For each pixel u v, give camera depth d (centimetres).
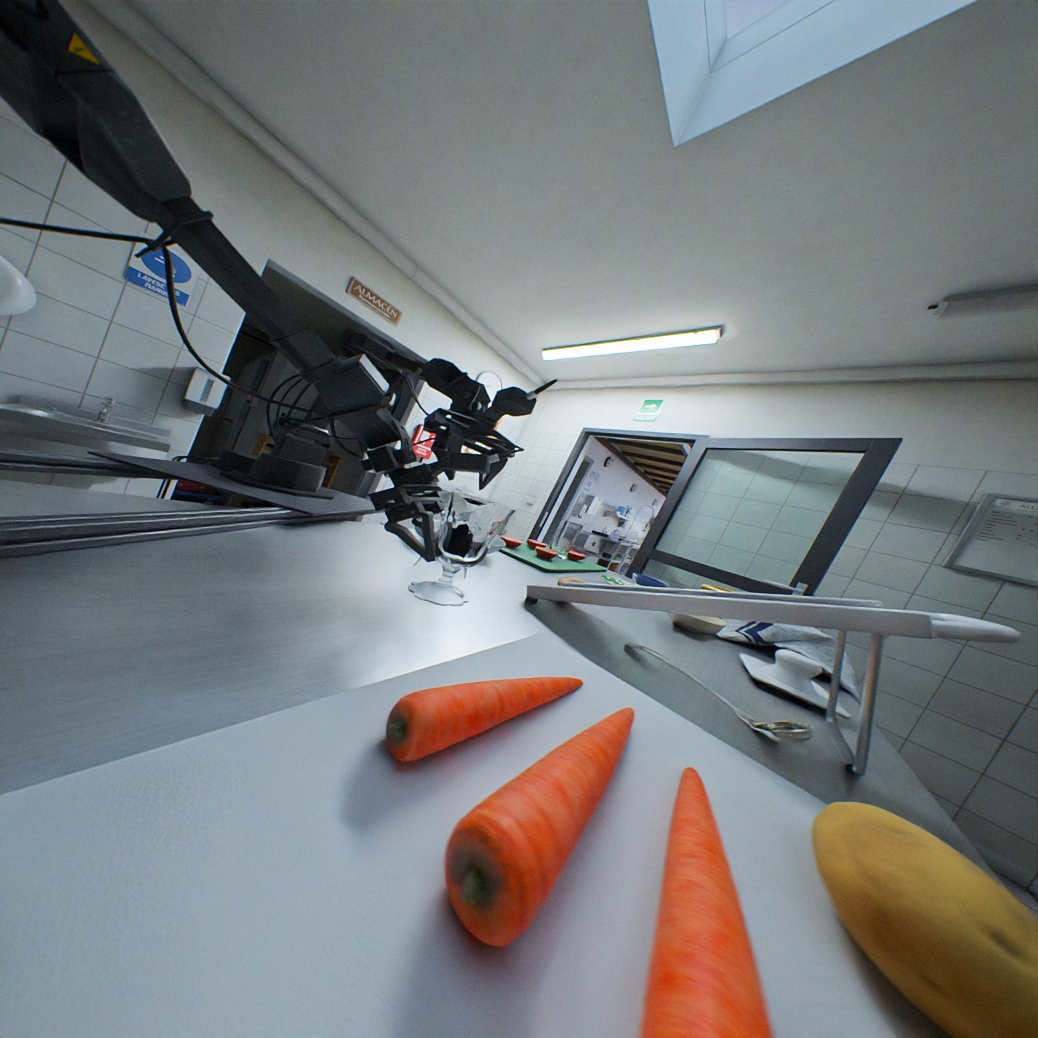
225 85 119.4
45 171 105.7
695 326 175.5
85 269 117.8
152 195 19.2
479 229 151.9
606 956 9.7
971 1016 9.3
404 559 50.3
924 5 68.0
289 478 64.4
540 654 28.6
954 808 125.6
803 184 99.6
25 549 22.9
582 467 420.7
